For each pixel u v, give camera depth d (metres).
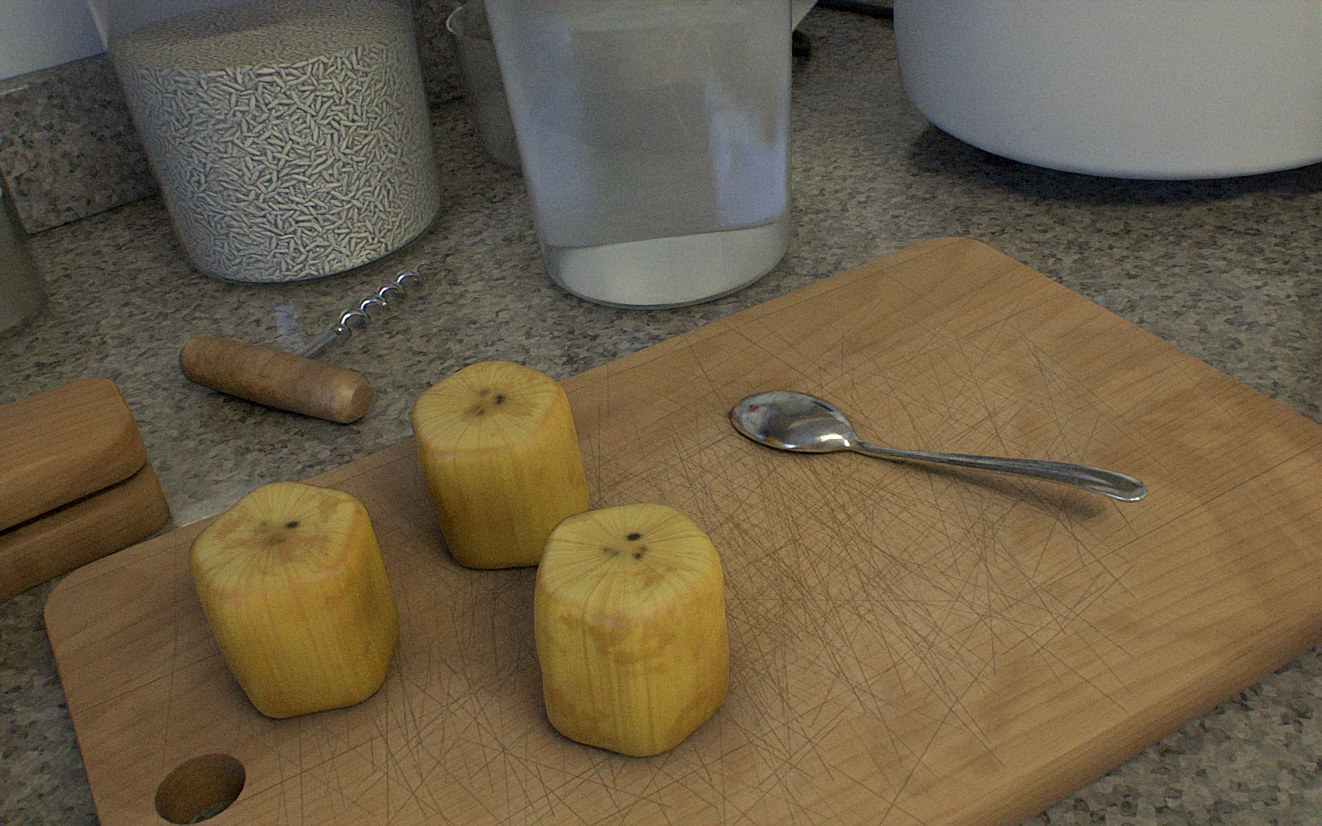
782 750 0.328
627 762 0.329
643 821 0.314
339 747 0.342
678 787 0.321
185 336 0.561
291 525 0.340
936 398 0.442
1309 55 0.510
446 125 0.722
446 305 0.561
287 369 0.492
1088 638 0.348
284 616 0.326
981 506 0.395
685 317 0.535
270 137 0.546
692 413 0.448
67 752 0.374
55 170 0.650
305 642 0.333
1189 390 0.432
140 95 0.551
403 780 0.331
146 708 0.360
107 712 0.360
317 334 0.552
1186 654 0.340
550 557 0.320
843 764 0.322
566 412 0.380
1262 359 0.474
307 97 0.542
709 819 0.313
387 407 0.502
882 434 0.429
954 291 0.496
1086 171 0.555
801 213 0.599
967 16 0.552
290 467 0.476
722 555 0.388
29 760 0.373
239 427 0.501
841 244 0.572
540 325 0.540
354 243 0.583
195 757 0.344
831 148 0.652
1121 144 0.539
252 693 0.342
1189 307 0.506
